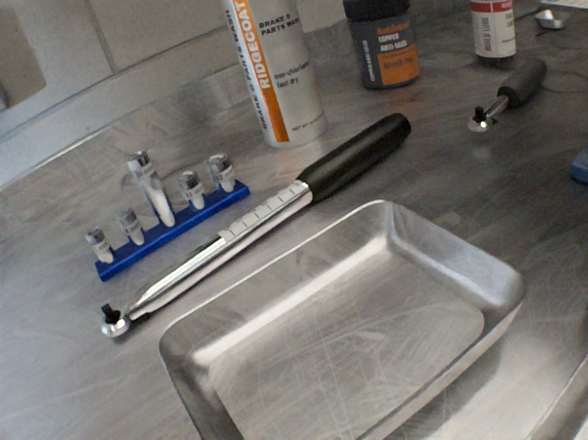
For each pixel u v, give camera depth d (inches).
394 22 16.73
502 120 14.00
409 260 9.29
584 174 10.14
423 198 11.65
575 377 5.15
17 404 9.04
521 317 7.78
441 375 5.90
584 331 7.01
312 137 16.19
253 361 8.19
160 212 12.76
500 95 14.11
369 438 5.55
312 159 15.01
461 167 12.36
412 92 17.67
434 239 8.72
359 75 20.94
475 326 7.47
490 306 7.64
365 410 6.77
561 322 7.36
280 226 12.32
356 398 7.00
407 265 9.20
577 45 18.50
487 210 10.55
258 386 7.69
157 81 20.19
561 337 7.11
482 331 7.33
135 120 19.27
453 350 7.21
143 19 18.55
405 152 13.83
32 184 17.45
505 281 7.32
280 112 15.41
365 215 9.78
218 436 6.65
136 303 10.25
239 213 13.43
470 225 10.29
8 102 15.77
